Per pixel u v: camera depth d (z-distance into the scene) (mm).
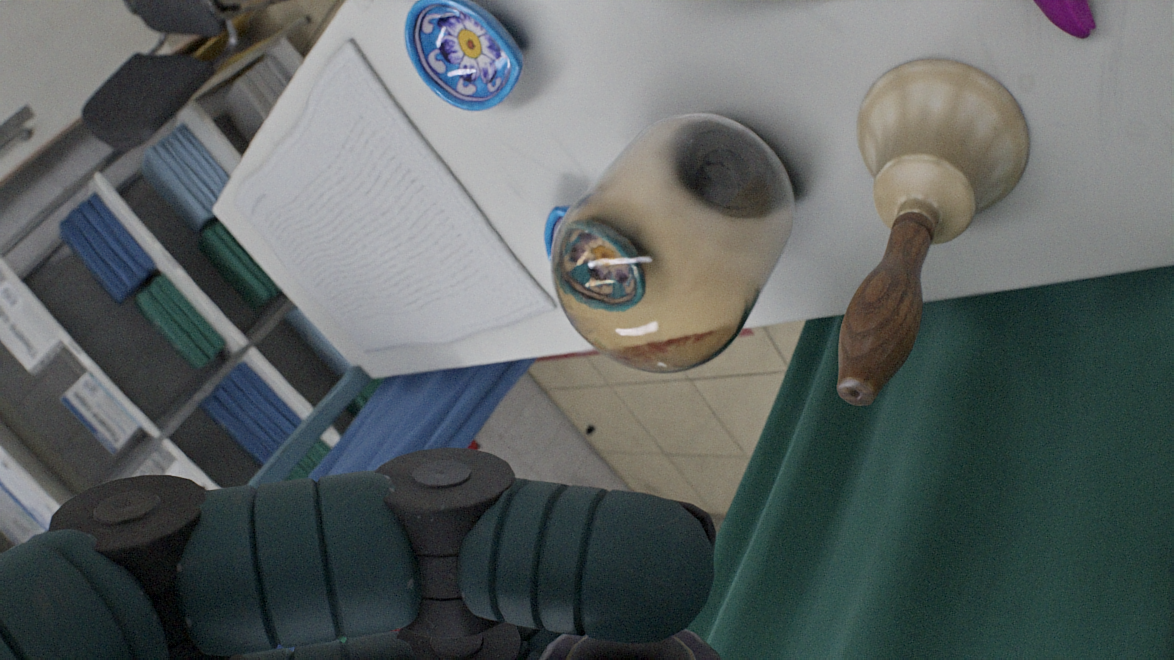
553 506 108
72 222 1645
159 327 1851
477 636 125
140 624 81
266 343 2271
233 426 1882
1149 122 213
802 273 390
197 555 91
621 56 351
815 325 460
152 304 1775
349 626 101
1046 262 288
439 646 122
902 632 236
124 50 1833
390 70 462
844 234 352
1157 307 255
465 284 613
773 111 324
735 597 302
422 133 495
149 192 2051
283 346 2309
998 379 310
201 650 93
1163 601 164
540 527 104
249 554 94
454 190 517
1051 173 258
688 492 2937
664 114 364
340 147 564
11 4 1584
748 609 298
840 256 365
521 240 525
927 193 243
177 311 1825
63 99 1705
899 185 251
